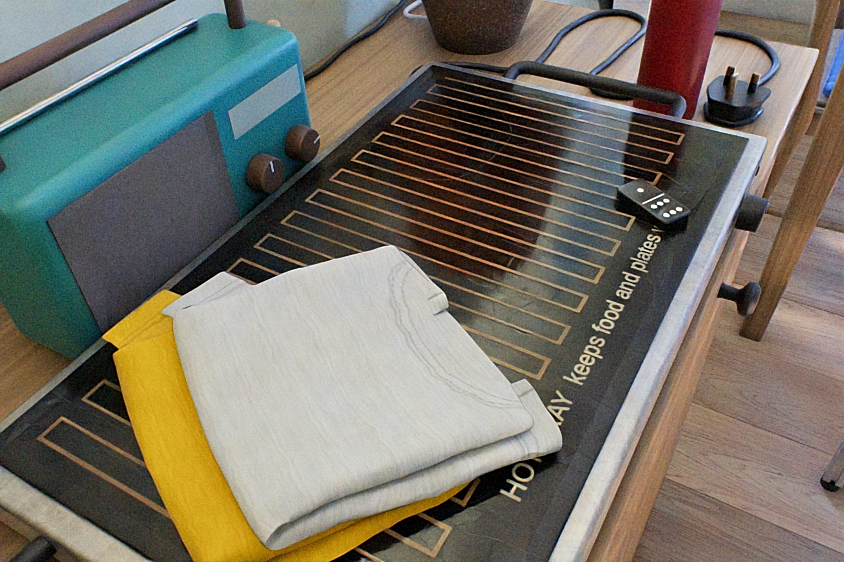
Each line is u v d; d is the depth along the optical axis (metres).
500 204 0.516
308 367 0.388
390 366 0.395
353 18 0.825
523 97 0.622
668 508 1.295
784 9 2.632
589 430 0.377
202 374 0.378
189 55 0.496
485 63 0.771
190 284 0.468
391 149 0.572
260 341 0.393
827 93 1.401
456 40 0.774
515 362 0.411
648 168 0.541
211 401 0.368
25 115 0.436
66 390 0.409
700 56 0.622
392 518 0.339
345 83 0.751
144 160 0.436
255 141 0.519
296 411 0.359
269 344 0.392
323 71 0.771
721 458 1.363
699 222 0.494
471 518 0.344
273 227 0.507
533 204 0.515
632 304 0.441
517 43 0.801
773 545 1.240
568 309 0.440
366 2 0.837
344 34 0.820
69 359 0.491
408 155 0.565
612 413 0.384
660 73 0.635
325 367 0.390
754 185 0.600
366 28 0.842
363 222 0.508
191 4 0.620
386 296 0.434
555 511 0.345
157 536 0.343
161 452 0.364
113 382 0.412
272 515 0.310
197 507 0.335
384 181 0.542
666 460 0.973
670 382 0.458
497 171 0.545
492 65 0.751
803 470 1.340
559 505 0.347
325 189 0.537
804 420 1.418
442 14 0.754
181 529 0.332
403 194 0.529
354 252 0.485
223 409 0.365
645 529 1.268
